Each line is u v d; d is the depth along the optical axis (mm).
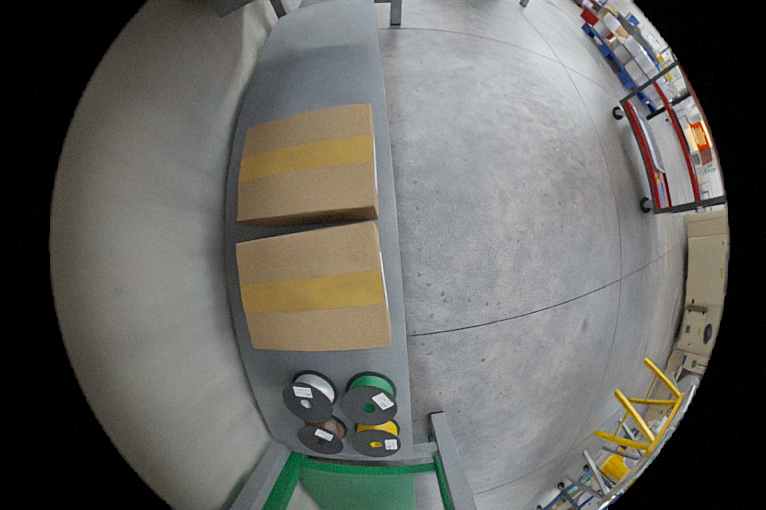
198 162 356
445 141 617
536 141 620
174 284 280
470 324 592
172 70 167
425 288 597
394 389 404
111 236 118
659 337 562
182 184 310
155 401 124
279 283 299
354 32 453
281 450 361
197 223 370
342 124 311
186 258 327
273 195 306
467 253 601
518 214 607
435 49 639
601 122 633
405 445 398
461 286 597
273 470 275
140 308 173
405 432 401
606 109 640
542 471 533
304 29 457
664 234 605
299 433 342
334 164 307
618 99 654
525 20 673
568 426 556
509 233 604
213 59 288
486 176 612
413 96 625
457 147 616
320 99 438
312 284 299
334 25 456
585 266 598
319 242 302
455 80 630
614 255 600
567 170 615
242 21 317
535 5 704
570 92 638
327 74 443
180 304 288
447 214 606
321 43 451
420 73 631
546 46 657
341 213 338
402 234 604
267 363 409
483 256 601
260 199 306
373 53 446
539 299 594
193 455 127
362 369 410
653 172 429
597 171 617
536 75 639
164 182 252
